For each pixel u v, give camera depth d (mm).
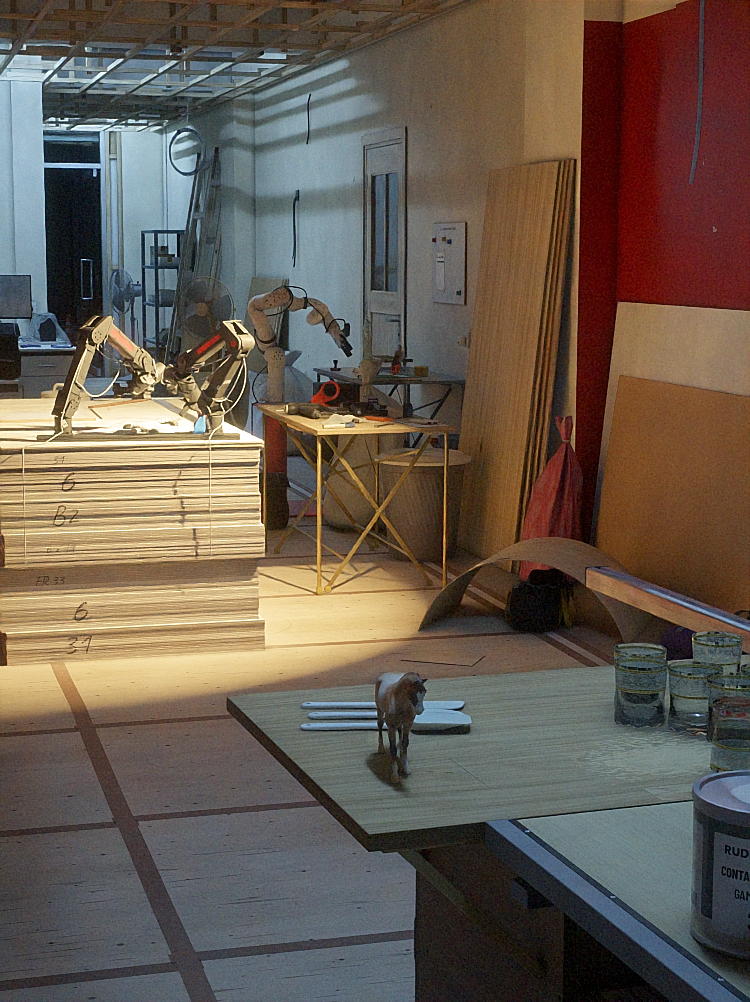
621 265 7673
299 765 2483
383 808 2294
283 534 8993
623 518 7395
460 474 8203
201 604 6322
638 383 7399
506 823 2224
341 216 12245
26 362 12275
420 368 9777
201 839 4350
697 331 6935
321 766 2479
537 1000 2411
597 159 7633
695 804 1859
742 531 6406
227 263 15338
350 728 2660
